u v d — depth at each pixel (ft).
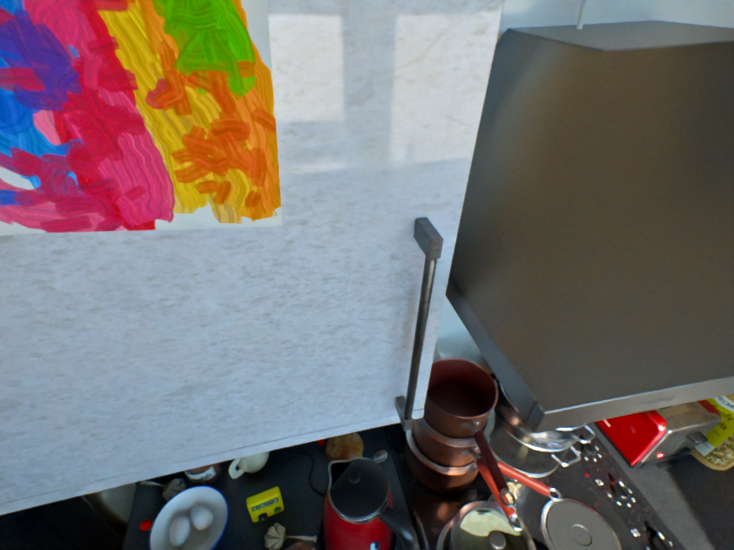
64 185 0.962
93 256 1.094
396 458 3.454
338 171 1.102
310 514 3.136
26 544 2.585
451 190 1.230
